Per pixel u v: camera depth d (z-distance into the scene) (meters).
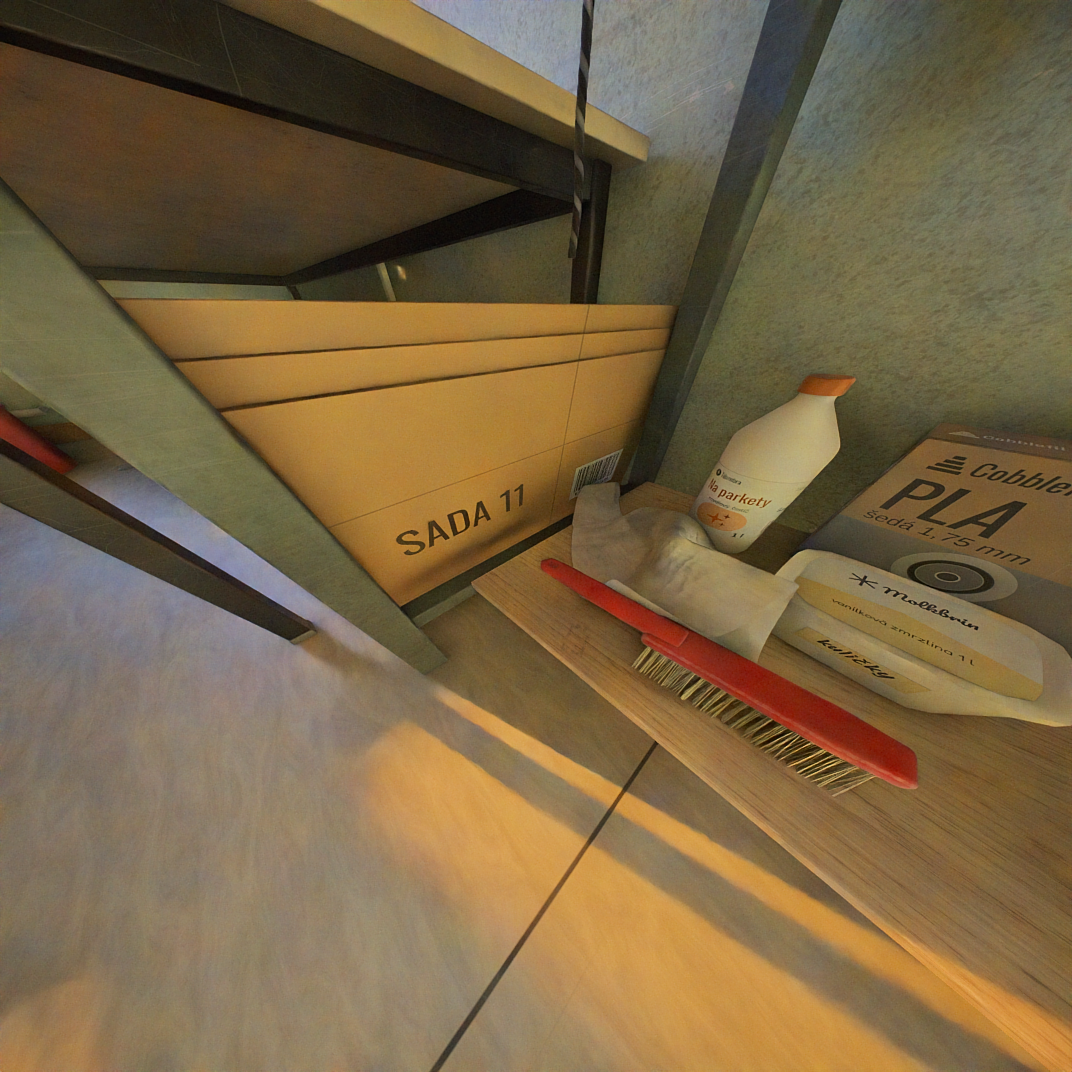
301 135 0.296
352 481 0.237
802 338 0.374
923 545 0.282
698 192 0.359
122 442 0.119
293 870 0.280
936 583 0.290
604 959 0.239
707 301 0.349
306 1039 0.214
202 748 0.361
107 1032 0.217
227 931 0.252
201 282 1.101
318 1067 0.206
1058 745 0.215
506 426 0.308
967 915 0.155
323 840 0.296
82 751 0.360
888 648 0.212
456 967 0.237
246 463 0.149
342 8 0.178
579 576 0.276
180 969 0.238
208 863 0.284
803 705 0.193
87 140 0.298
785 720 0.189
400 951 0.243
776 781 0.201
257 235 0.638
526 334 0.266
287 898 0.266
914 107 0.249
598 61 0.351
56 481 0.232
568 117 0.283
